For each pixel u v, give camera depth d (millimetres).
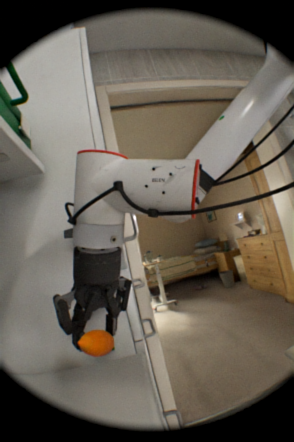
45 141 409
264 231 2562
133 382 259
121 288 334
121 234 281
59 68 452
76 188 260
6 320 331
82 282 262
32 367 320
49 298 351
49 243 371
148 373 281
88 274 259
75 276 269
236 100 313
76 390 253
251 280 2866
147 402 210
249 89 302
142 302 854
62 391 251
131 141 2303
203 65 1197
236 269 3601
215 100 1353
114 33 1001
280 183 1127
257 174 2170
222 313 2305
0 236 359
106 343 271
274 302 2168
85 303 273
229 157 313
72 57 464
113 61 1106
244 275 3339
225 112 319
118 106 1222
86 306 272
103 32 975
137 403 211
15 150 277
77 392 247
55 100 431
